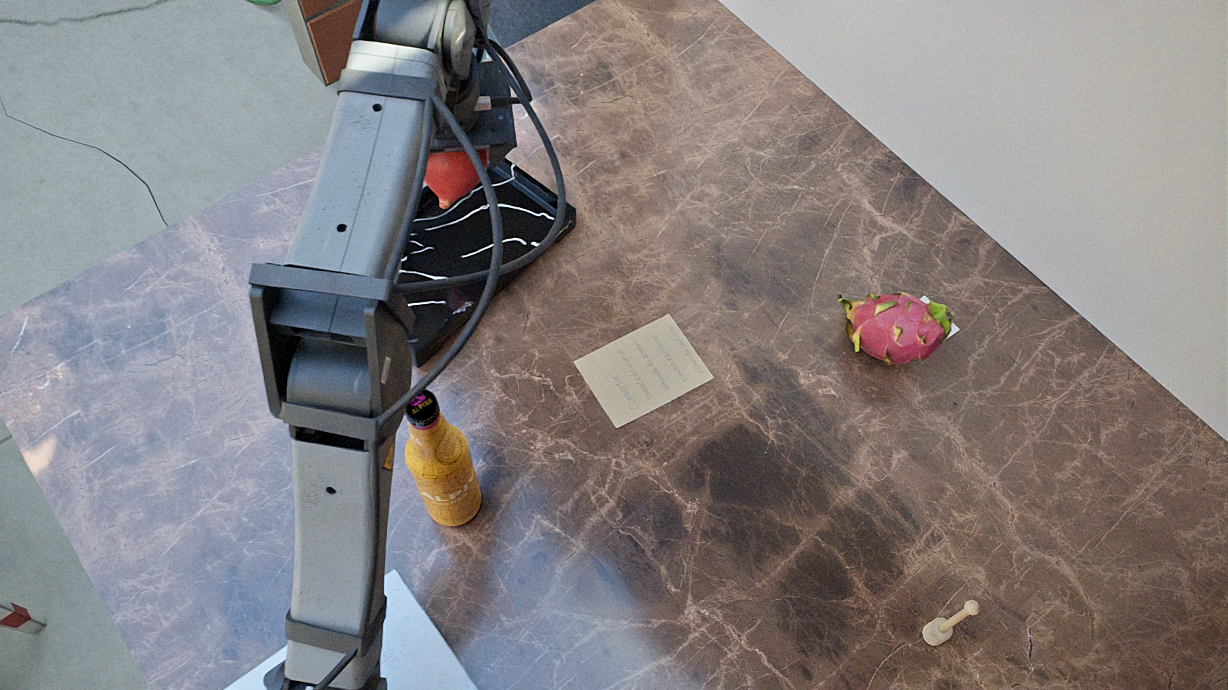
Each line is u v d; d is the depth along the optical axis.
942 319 0.936
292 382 0.613
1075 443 0.986
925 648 0.883
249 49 2.336
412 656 0.857
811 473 0.961
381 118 0.623
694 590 0.902
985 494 0.957
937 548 0.929
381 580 0.700
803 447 0.975
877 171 1.148
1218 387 0.963
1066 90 0.915
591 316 1.040
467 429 0.972
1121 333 1.027
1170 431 0.996
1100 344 1.043
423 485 0.827
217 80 2.286
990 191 1.068
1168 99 0.836
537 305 1.044
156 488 0.933
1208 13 0.768
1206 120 0.818
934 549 0.928
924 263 1.086
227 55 2.325
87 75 2.281
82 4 2.390
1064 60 0.899
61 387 0.980
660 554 0.917
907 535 0.934
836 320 1.047
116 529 0.912
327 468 0.639
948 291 1.070
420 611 0.876
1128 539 0.939
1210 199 0.856
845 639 0.885
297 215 1.091
